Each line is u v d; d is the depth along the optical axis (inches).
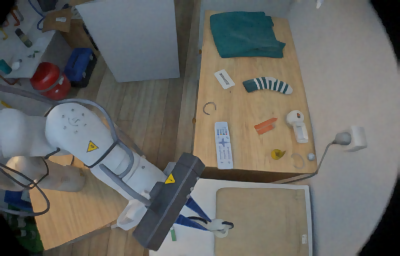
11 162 16.91
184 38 84.43
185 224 14.60
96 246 50.94
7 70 43.43
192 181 9.48
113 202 27.57
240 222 24.36
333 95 25.17
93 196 27.82
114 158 11.15
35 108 59.46
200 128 29.69
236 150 28.32
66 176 23.94
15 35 46.76
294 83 33.52
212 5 42.69
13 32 45.66
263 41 35.87
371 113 18.26
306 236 23.34
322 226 24.19
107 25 49.99
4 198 45.20
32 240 49.43
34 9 48.31
